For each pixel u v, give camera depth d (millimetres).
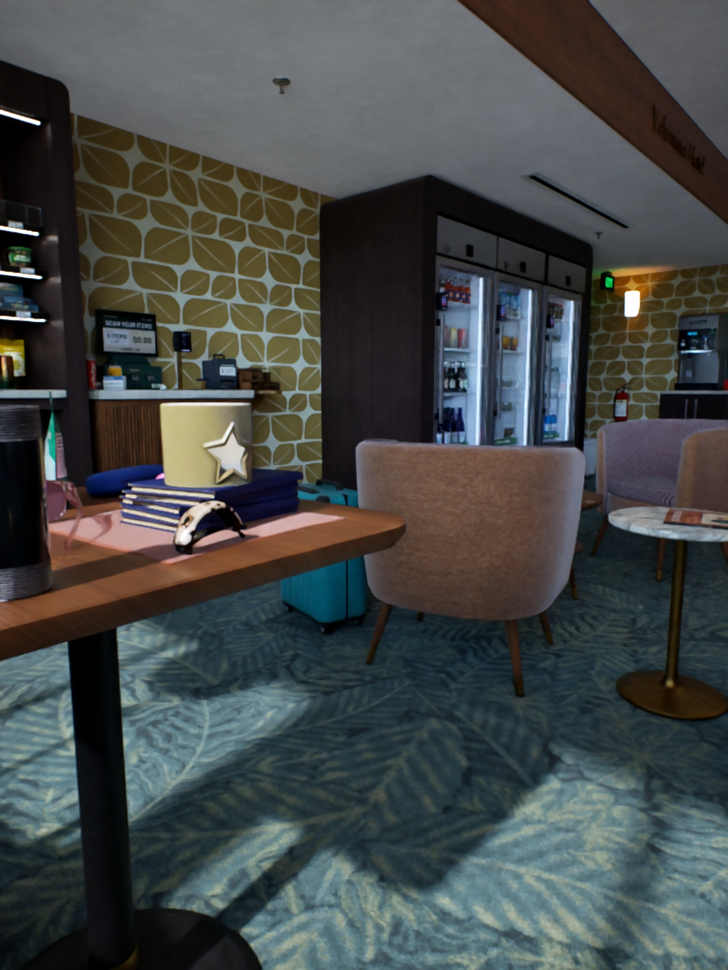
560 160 3917
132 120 3336
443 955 1037
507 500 1789
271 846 1285
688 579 3105
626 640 2346
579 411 6094
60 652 2240
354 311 4458
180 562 623
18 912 1123
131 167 3505
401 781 1499
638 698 1867
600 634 2404
